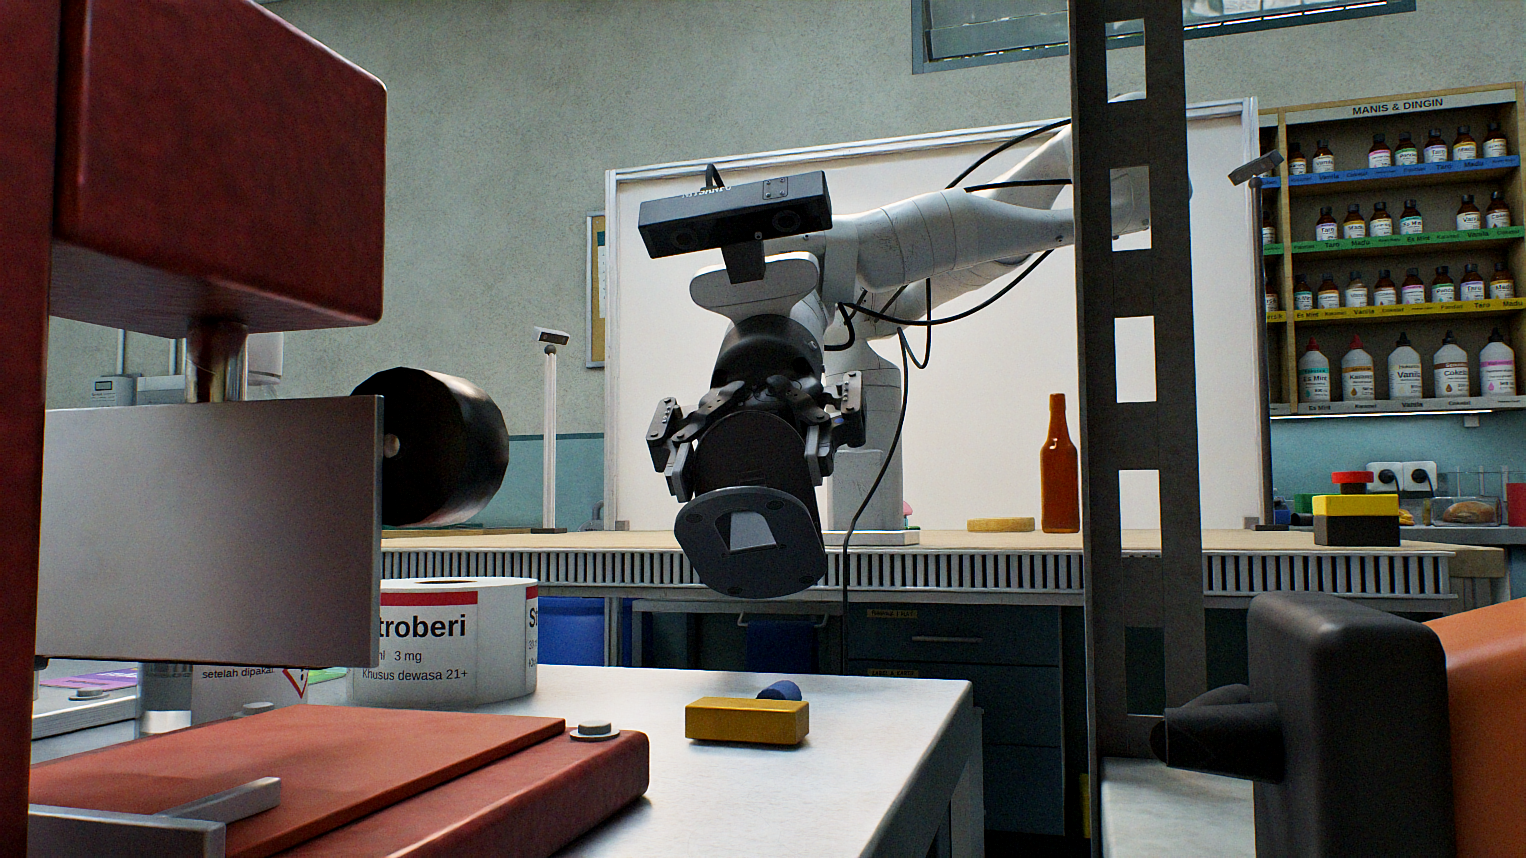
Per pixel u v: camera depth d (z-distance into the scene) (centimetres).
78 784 24.4
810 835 28.0
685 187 270.2
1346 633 11.6
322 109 24.5
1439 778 11.2
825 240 84.9
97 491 24.6
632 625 292.4
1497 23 281.8
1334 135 290.6
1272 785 14.4
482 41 373.1
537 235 361.6
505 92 369.0
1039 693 248.2
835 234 85.2
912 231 86.2
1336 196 289.4
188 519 23.8
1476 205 279.5
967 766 187.4
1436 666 11.3
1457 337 278.8
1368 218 286.8
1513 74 279.9
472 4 375.4
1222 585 104.8
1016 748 248.8
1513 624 12.7
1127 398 234.7
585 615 301.7
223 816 21.0
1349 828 11.4
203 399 25.0
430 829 22.1
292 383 387.0
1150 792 28.3
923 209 86.8
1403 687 11.3
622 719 44.2
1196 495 32.8
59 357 420.4
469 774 26.8
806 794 32.1
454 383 23.3
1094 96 34.5
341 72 25.2
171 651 23.7
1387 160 277.7
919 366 116.2
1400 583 100.0
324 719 32.2
